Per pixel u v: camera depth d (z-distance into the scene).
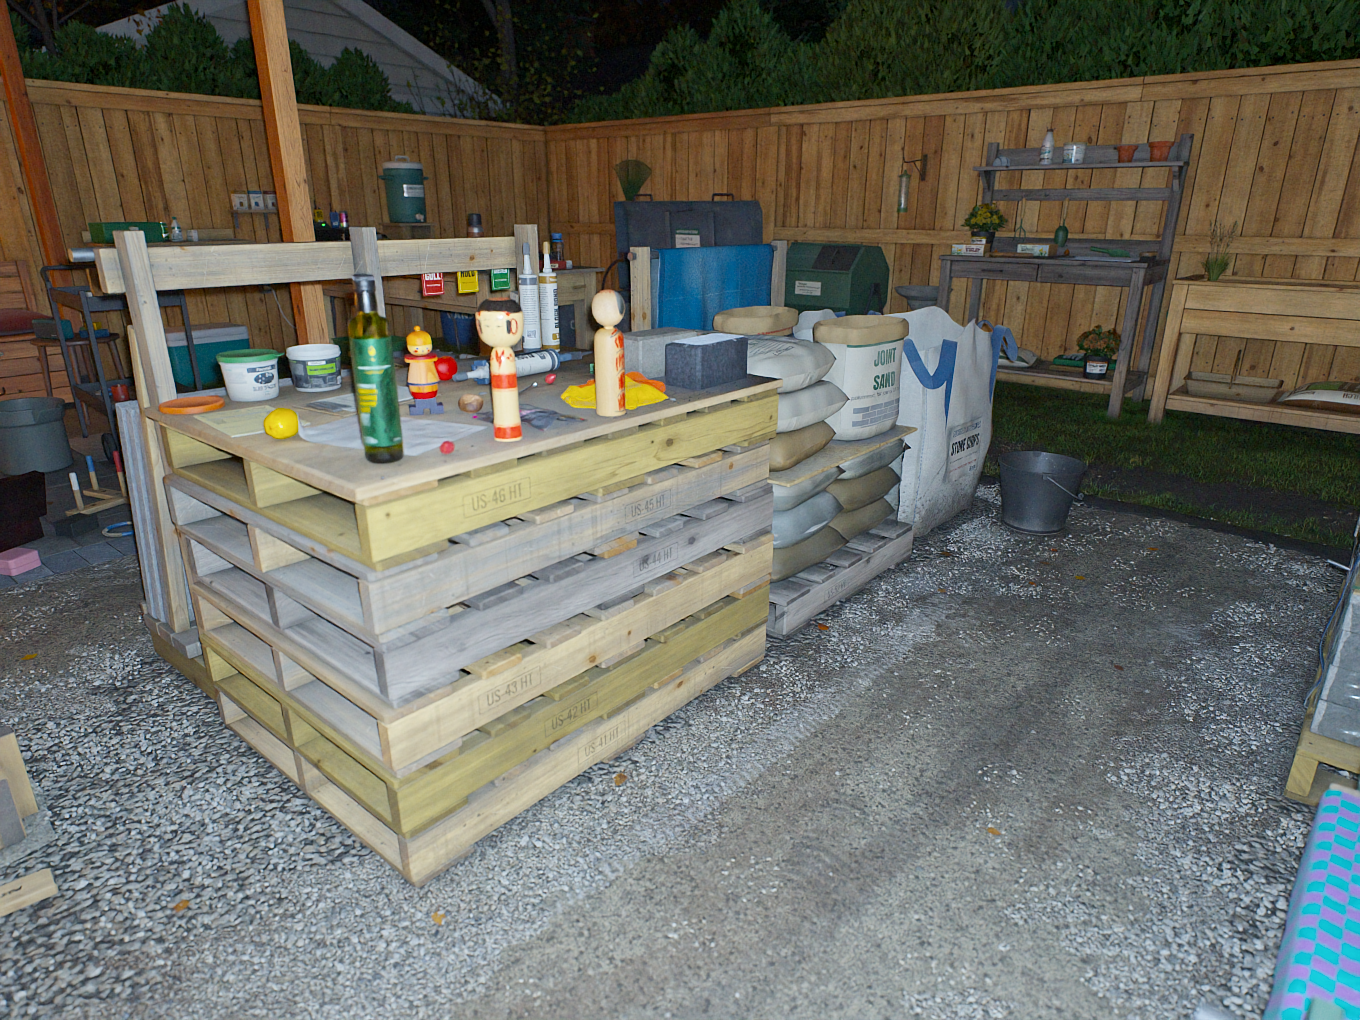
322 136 6.474
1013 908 1.489
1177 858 1.599
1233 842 1.649
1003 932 1.438
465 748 1.536
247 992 1.325
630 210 6.277
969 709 2.075
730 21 7.776
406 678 1.402
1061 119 5.208
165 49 6.567
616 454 1.661
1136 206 5.080
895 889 1.527
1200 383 4.606
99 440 4.431
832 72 6.850
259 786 1.798
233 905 1.494
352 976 1.353
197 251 1.857
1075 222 5.306
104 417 4.912
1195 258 4.947
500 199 7.821
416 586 1.377
